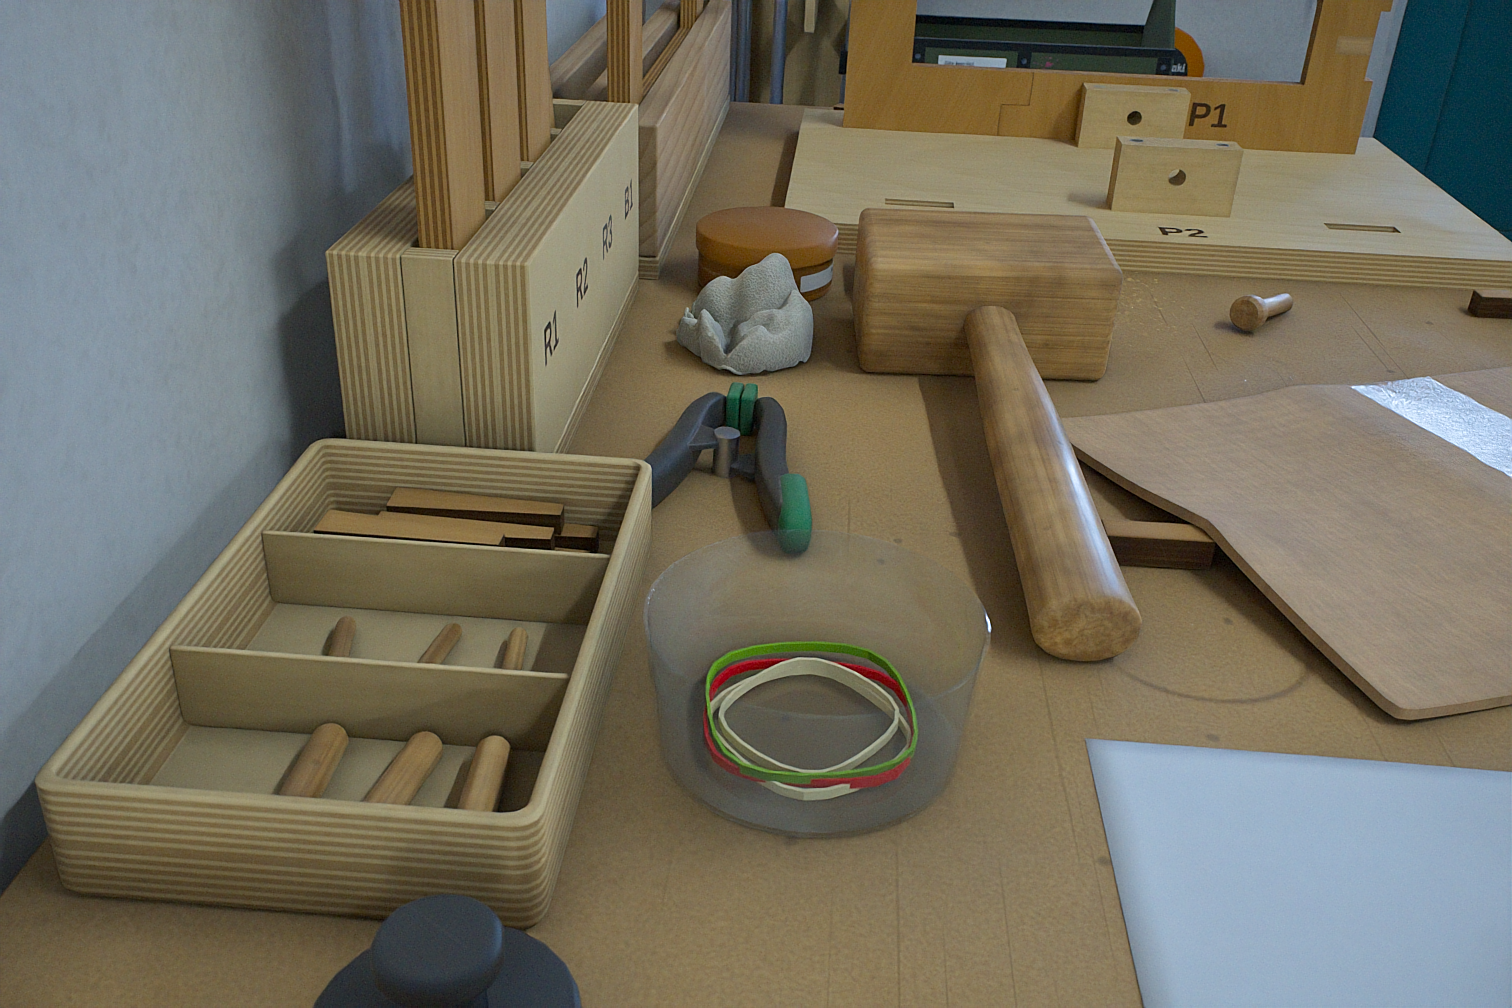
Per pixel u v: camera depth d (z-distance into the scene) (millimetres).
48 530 369
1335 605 466
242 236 475
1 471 347
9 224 343
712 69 972
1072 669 443
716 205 883
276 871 332
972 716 419
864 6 964
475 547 437
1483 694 431
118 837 330
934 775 394
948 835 372
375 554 441
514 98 557
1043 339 638
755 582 482
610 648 413
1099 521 480
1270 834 378
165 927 334
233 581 422
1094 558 452
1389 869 367
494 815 321
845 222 800
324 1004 287
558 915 342
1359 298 770
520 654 421
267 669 384
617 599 420
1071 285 623
